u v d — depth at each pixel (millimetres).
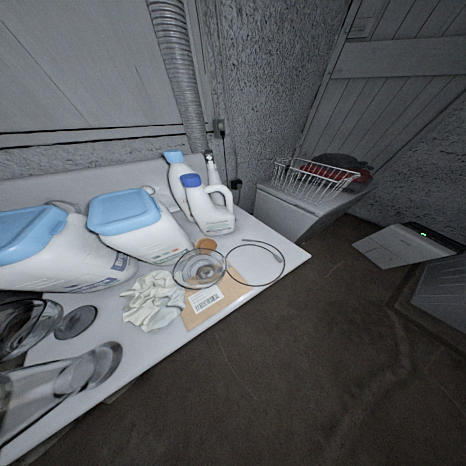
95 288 284
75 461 563
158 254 281
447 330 839
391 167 1293
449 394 689
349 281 1143
